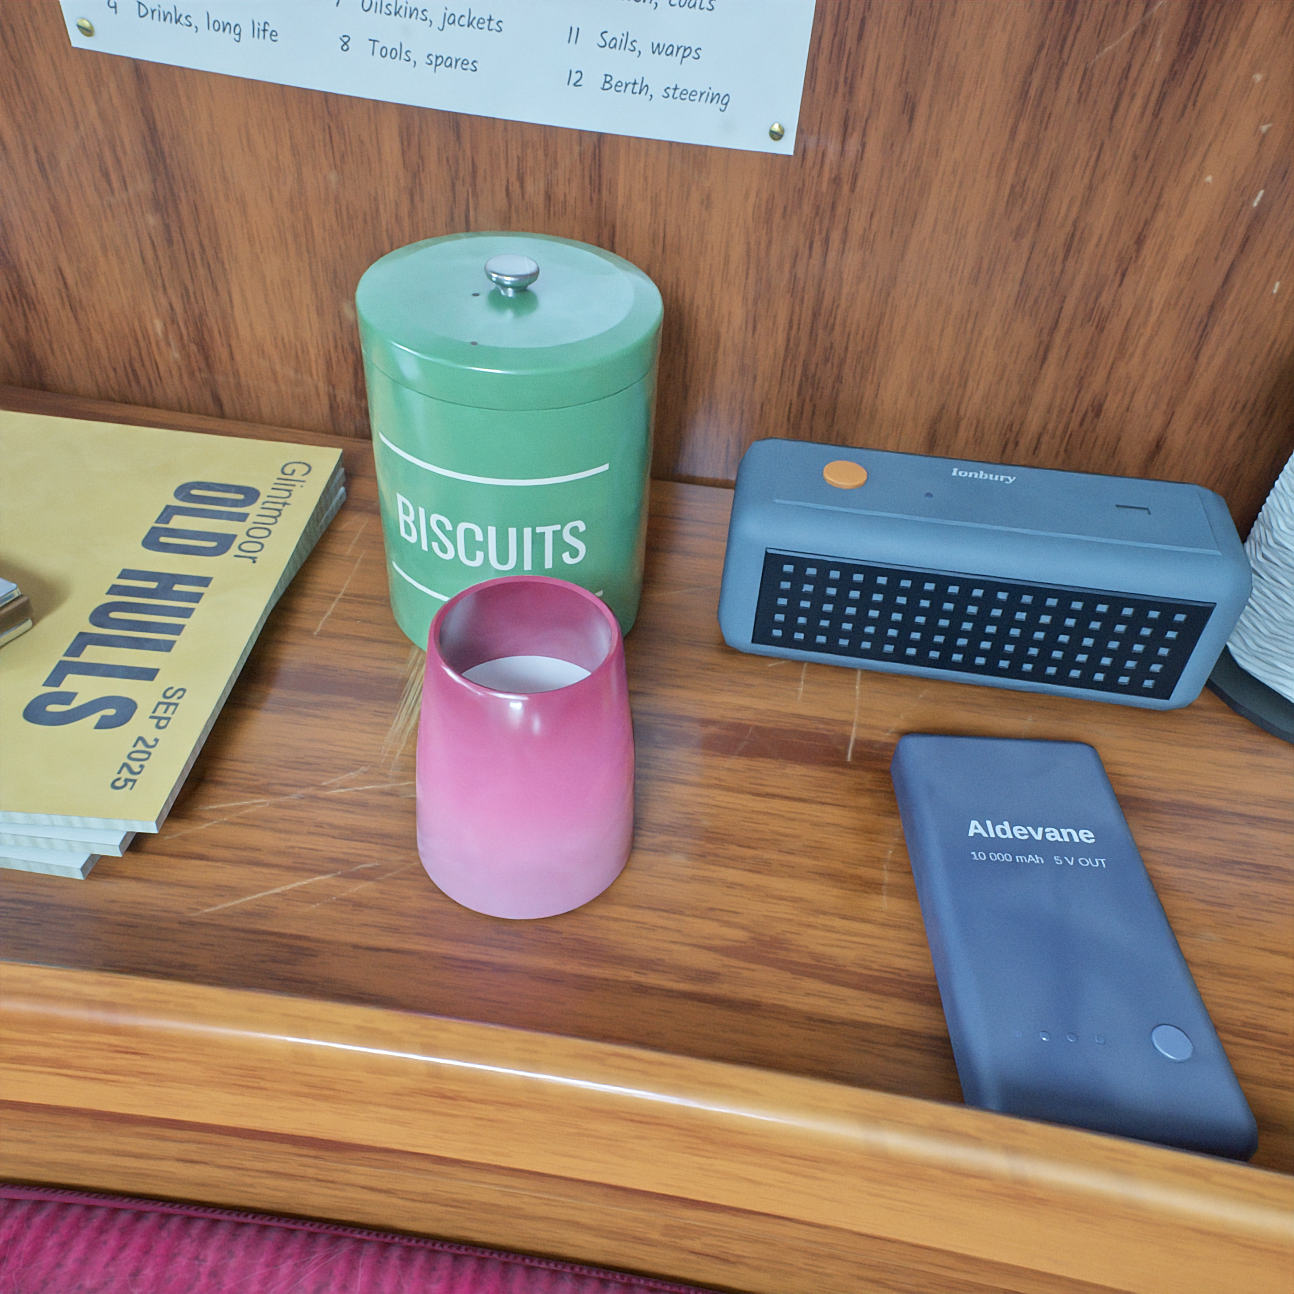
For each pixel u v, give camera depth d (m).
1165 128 0.439
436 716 0.332
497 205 0.487
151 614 0.434
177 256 0.523
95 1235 0.331
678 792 0.408
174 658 0.418
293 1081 0.293
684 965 0.357
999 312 0.486
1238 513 0.530
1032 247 0.469
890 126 0.449
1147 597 0.414
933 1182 0.280
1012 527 0.419
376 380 0.391
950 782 0.391
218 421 0.565
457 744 0.330
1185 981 0.341
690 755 0.422
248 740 0.415
